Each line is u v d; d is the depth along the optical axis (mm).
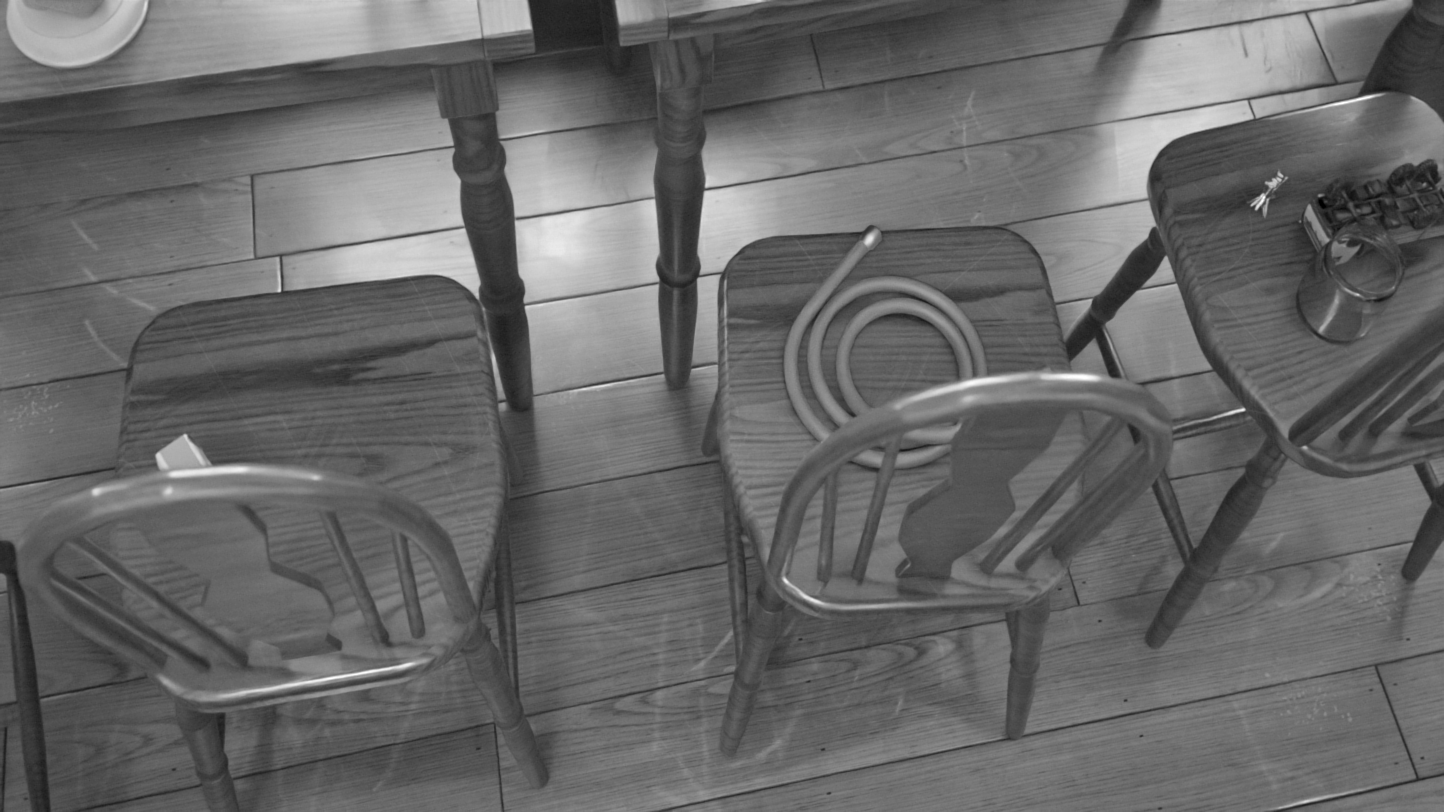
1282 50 2343
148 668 1363
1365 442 1527
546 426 2010
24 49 1322
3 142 1421
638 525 1947
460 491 1473
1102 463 2009
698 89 1533
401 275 2112
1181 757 1831
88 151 2192
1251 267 1620
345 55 1338
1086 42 2341
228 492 978
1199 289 1606
